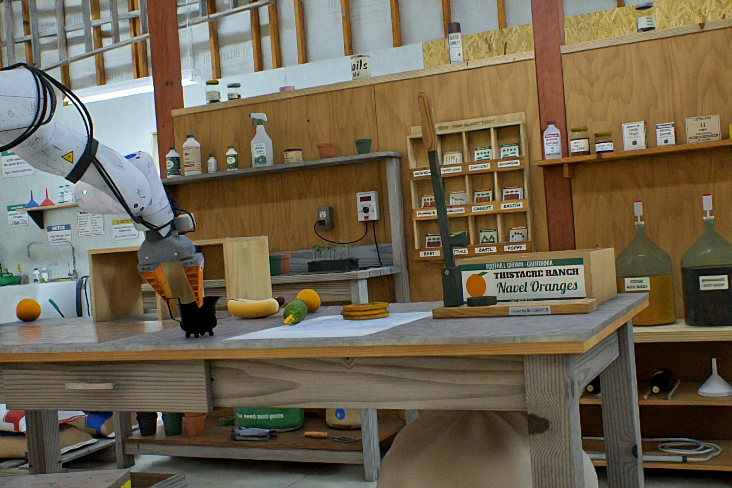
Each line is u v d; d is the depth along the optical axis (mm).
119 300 2512
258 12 7093
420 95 1795
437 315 1755
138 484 2543
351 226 4378
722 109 3633
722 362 3641
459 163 4043
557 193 3935
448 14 6350
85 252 7840
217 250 2486
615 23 5830
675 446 3612
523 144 3921
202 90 7244
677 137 3712
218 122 4689
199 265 1658
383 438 3956
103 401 1778
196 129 4751
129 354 1703
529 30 6075
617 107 3811
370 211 4278
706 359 3667
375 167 4310
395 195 4171
